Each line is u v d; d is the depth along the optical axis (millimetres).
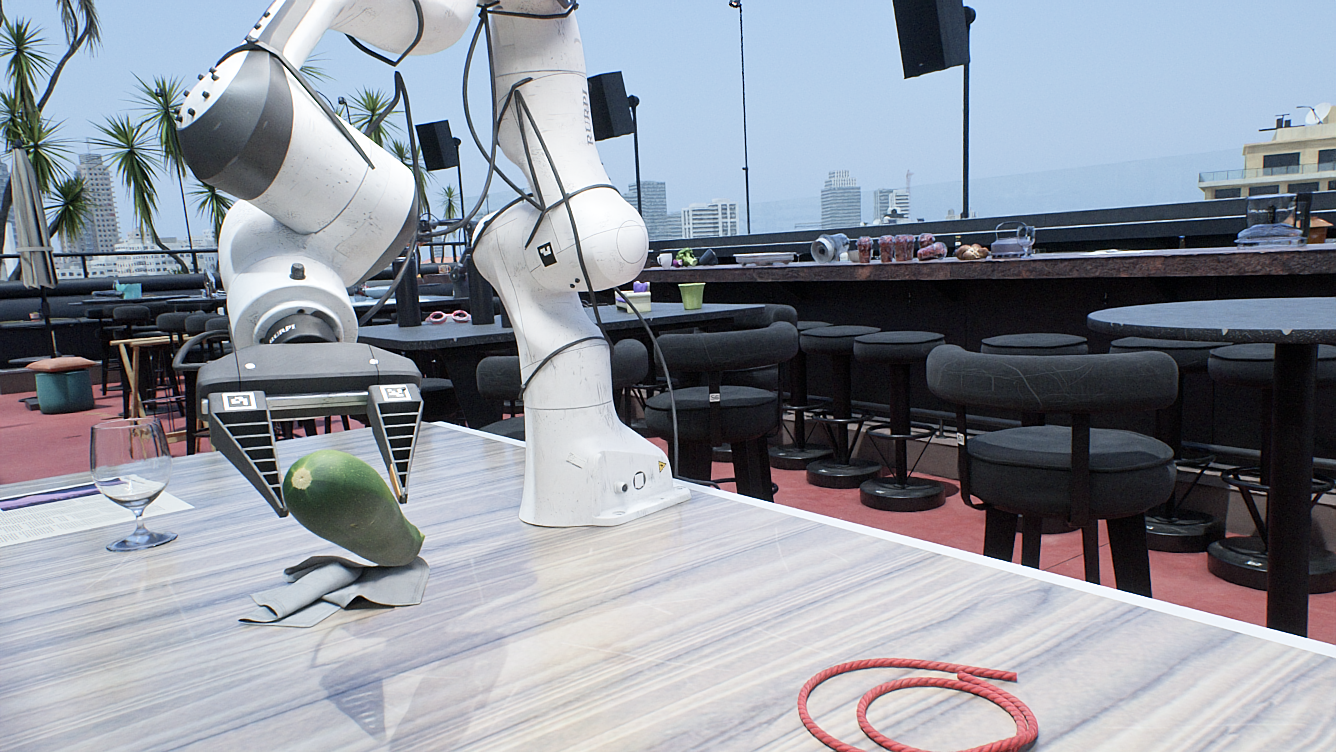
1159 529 3690
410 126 904
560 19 1076
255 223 786
